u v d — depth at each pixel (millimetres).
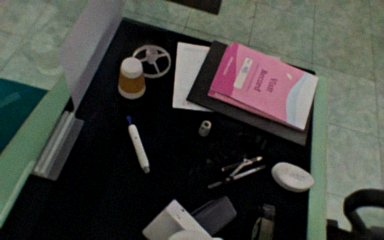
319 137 847
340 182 1626
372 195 921
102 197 685
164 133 779
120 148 744
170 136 778
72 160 715
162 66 877
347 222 1528
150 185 712
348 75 1992
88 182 696
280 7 2210
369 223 1542
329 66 2006
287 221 717
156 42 915
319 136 849
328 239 1029
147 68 866
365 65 2055
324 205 757
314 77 908
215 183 728
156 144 762
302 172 752
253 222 705
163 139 771
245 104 835
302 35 2107
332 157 1690
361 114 1857
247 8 2157
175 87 847
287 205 735
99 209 672
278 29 2102
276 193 746
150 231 394
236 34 2025
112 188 697
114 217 669
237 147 789
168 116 804
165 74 865
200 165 752
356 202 946
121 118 782
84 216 661
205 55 915
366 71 2030
